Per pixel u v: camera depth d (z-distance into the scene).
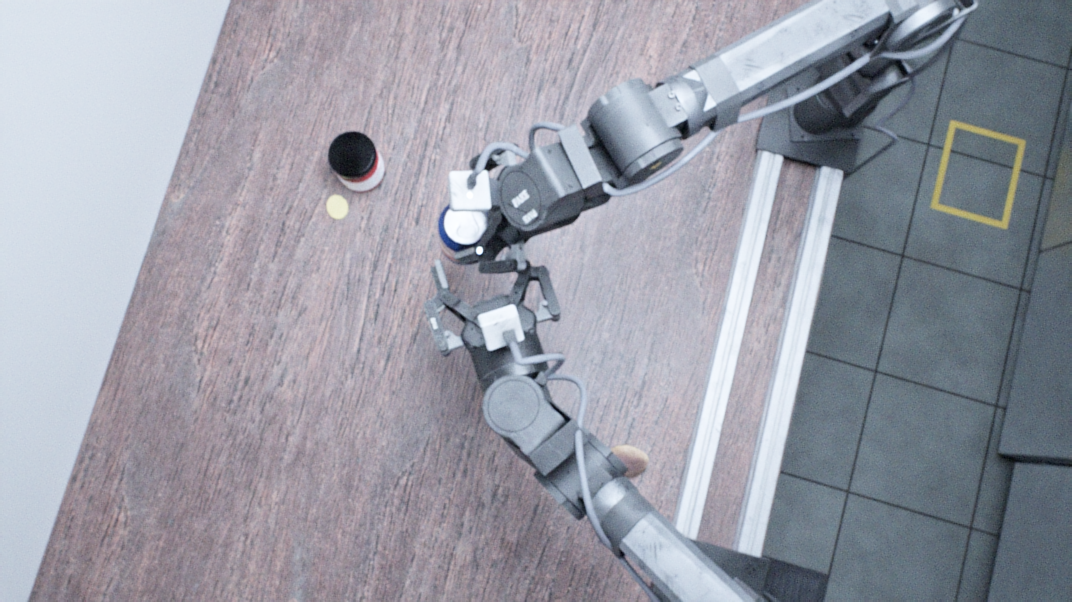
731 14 1.154
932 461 1.877
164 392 1.074
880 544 1.850
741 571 1.014
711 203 1.116
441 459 1.065
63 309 0.947
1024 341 1.836
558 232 1.109
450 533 1.052
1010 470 1.876
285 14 1.149
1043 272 1.840
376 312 1.091
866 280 1.934
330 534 1.051
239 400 1.074
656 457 1.068
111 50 0.909
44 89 0.817
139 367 1.079
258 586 1.041
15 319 0.866
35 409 0.944
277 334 1.086
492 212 0.821
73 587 1.039
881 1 0.666
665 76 1.141
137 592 1.039
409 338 1.087
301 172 1.117
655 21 1.152
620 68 1.142
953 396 1.898
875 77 0.915
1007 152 1.981
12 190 0.809
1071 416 1.610
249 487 1.058
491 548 1.050
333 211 1.105
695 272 1.103
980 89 2.003
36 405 0.944
